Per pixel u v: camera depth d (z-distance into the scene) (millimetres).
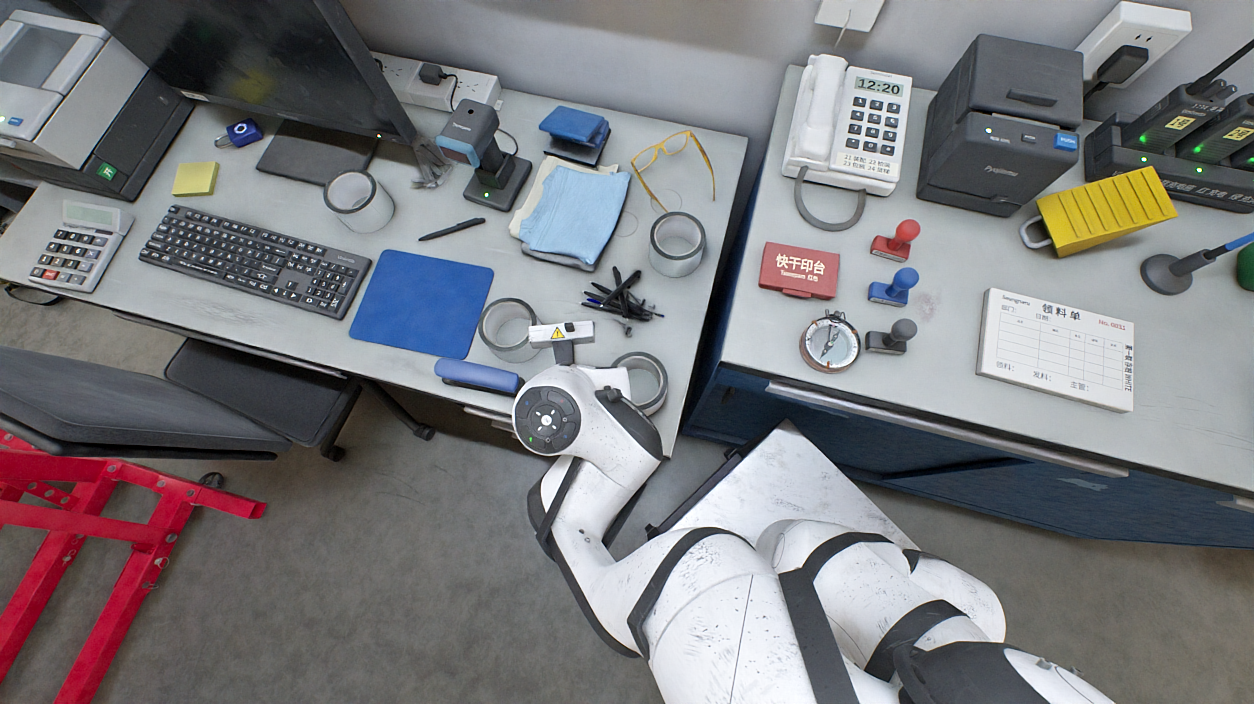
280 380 1117
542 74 948
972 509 1438
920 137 738
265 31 681
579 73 923
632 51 848
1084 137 732
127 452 752
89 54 817
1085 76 657
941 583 498
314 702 1333
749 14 735
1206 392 614
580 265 848
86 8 735
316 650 1371
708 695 245
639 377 810
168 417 833
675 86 893
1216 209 691
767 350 641
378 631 1383
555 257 861
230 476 1520
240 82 807
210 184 931
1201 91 596
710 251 878
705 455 1512
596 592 376
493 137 826
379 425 1560
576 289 861
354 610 1400
